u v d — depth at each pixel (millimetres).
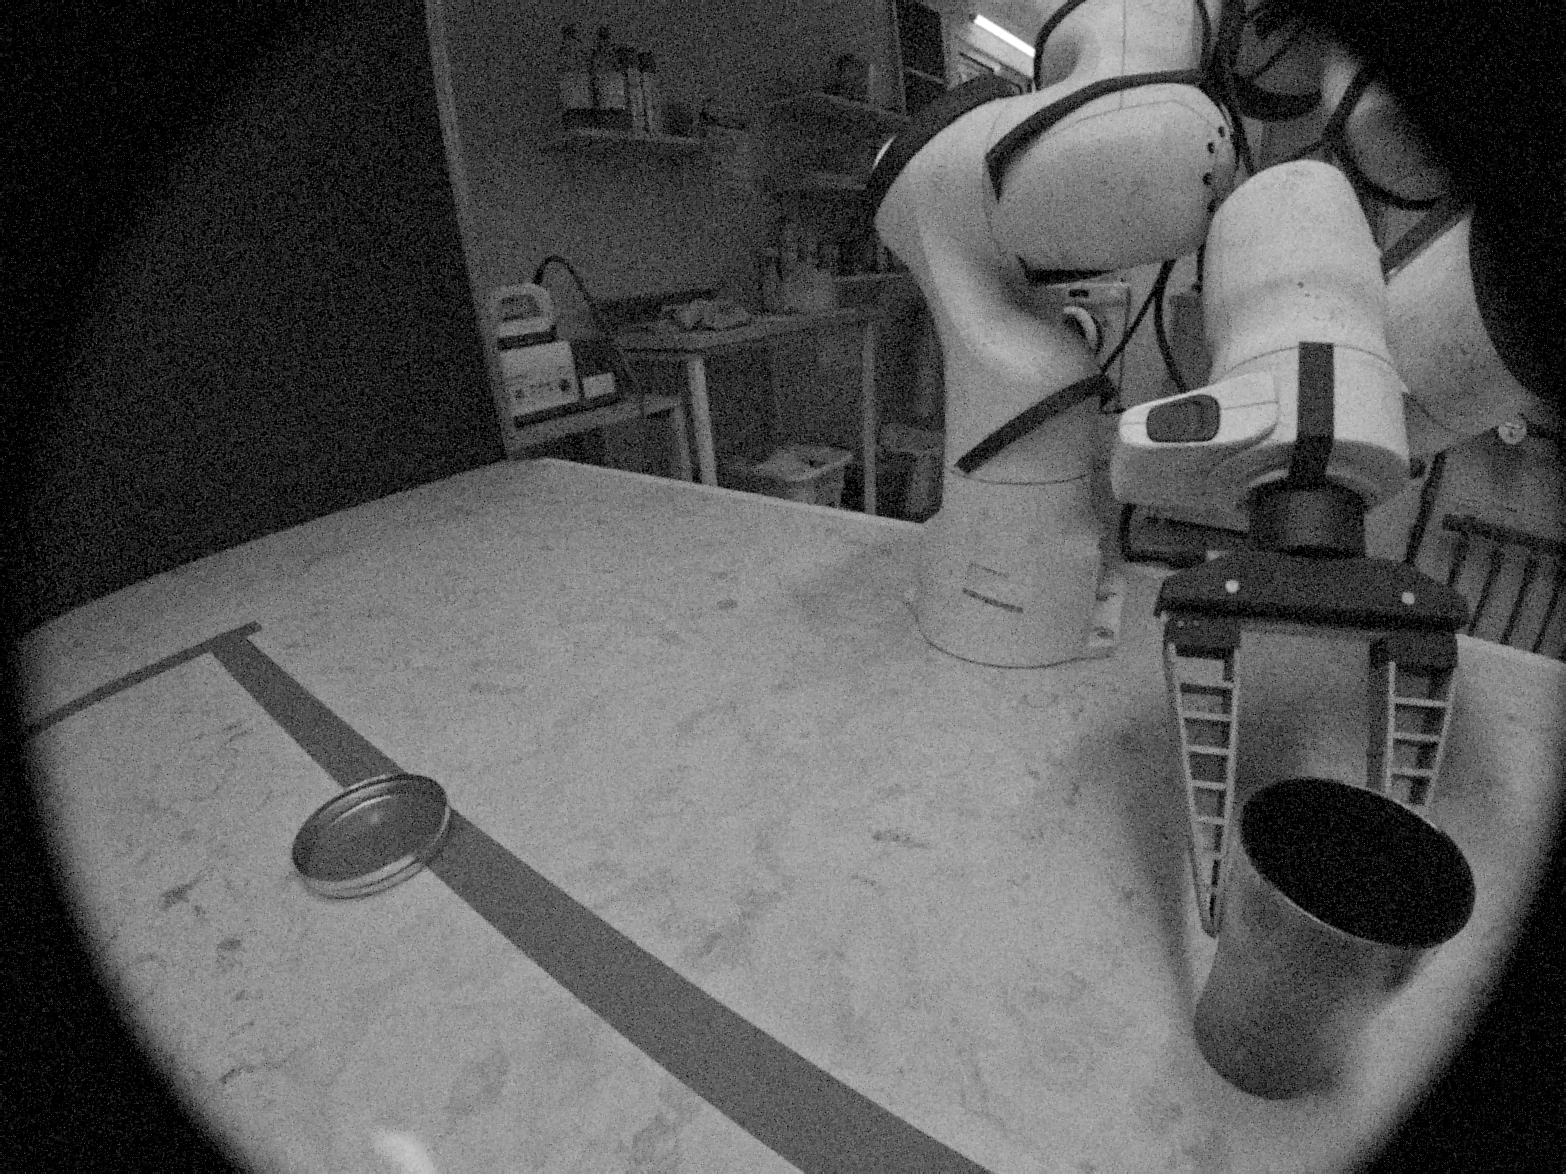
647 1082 264
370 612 687
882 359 3263
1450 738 407
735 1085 262
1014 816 386
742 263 2380
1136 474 321
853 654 556
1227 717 276
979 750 440
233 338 854
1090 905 328
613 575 732
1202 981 285
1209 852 268
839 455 2498
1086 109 349
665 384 2239
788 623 611
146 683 578
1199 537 2619
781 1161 235
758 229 2400
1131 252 379
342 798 410
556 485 1069
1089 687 495
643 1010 293
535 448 1916
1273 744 422
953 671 525
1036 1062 262
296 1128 239
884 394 3352
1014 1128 239
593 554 791
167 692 561
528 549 820
